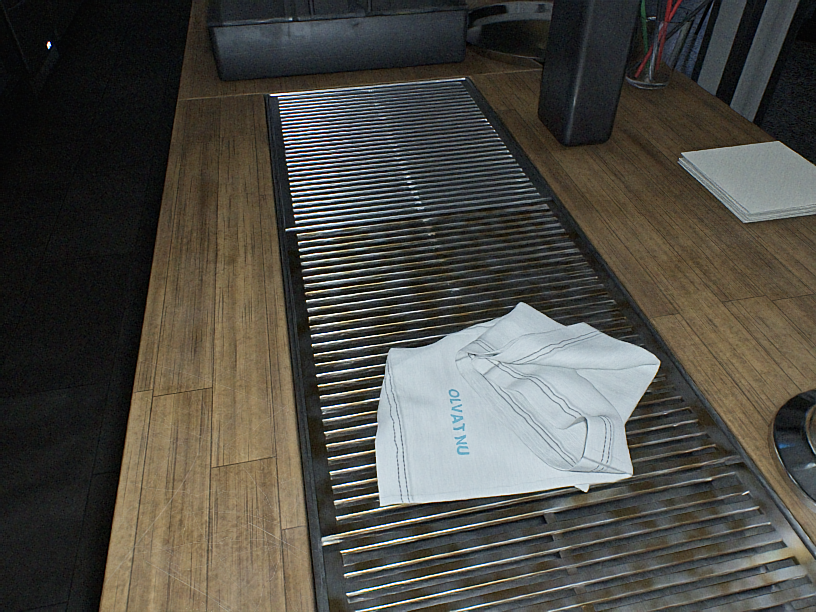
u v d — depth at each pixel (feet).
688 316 1.679
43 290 6.469
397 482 1.280
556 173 2.253
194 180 2.217
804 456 1.291
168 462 1.334
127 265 6.785
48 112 9.689
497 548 1.363
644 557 1.348
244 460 1.337
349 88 2.846
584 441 1.352
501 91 2.801
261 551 1.185
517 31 3.378
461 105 2.694
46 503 4.629
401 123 2.569
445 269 1.846
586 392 1.417
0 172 8.298
